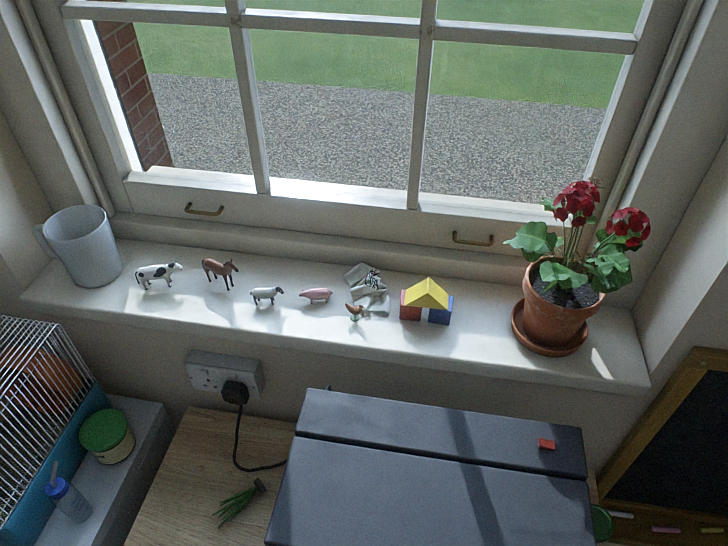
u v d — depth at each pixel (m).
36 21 0.815
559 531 0.692
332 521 0.701
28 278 1.002
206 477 1.038
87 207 1.021
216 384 1.037
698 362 0.785
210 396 1.159
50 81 0.871
